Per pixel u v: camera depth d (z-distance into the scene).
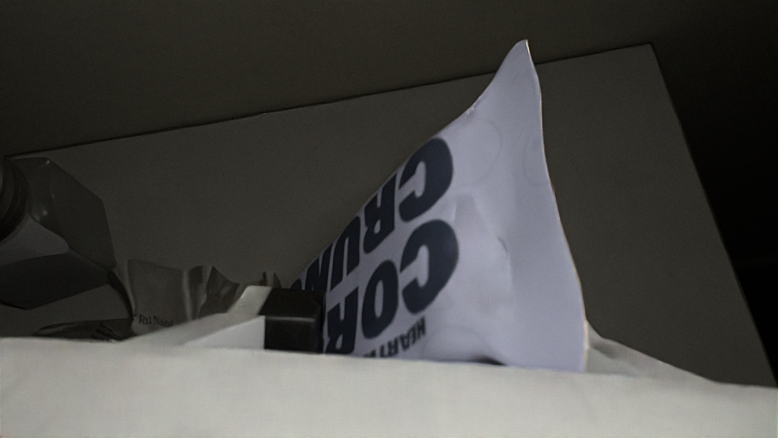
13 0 0.260
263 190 0.358
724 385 0.078
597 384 0.074
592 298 0.338
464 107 0.371
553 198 0.096
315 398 0.067
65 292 0.331
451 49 0.351
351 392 0.068
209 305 0.314
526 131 0.107
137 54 0.305
